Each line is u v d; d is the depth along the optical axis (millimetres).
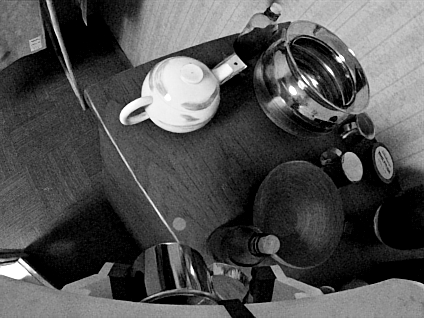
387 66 363
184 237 275
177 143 305
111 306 79
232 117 342
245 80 370
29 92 995
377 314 70
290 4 446
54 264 843
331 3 380
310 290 106
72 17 1091
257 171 330
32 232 847
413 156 395
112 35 1163
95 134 1061
